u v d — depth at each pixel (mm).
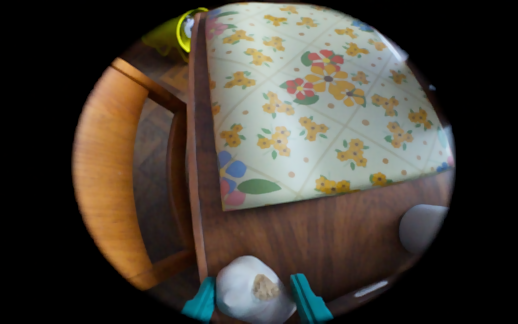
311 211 163
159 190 928
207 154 181
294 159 161
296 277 122
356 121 180
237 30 198
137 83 240
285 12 227
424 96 186
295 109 181
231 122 164
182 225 294
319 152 171
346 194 166
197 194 171
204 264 154
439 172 165
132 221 206
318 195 159
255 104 166
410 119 179
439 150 169
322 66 199
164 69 1142
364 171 167
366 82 192
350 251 152
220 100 174
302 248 155
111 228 174
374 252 151
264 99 170
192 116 193
